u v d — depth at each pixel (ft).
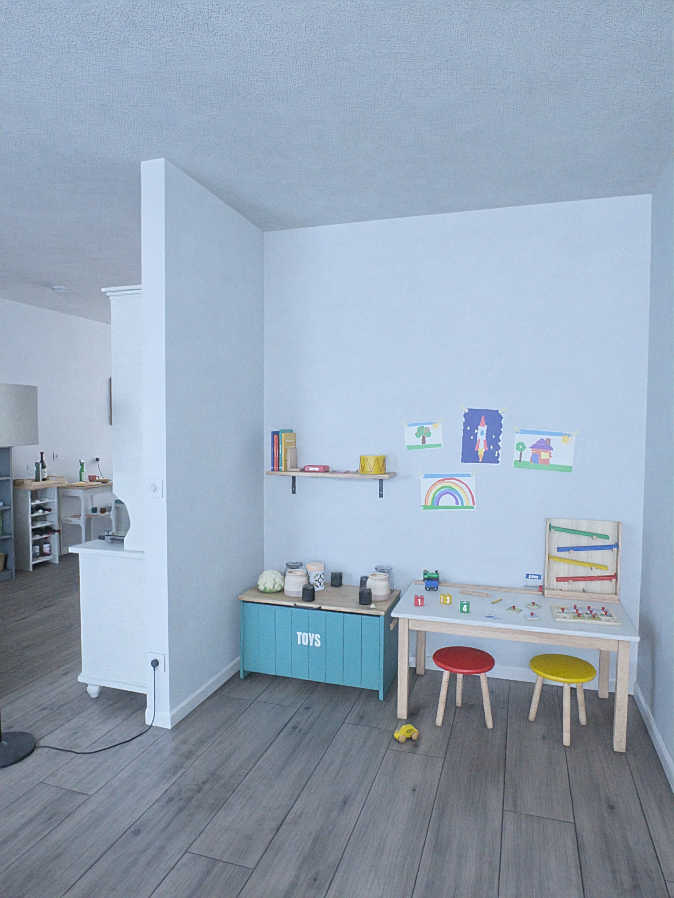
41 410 18.983
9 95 6.571
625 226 9.446
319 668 9.835
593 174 8.626
